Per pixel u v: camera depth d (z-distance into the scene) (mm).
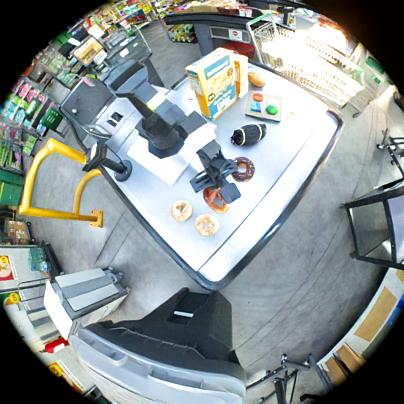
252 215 597
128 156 748
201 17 1015
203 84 454
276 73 626
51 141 688
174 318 864
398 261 473
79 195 1430
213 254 600
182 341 567
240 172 576
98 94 950
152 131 570
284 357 1021
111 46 971
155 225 656
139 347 435
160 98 295
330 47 584
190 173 660
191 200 642
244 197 600
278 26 726
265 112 620
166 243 611
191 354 435
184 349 464
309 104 591
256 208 598
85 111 947
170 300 1061
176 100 744
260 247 530
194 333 645
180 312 903
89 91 1018
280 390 733
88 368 305
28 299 1086
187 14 1008
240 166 621
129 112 797
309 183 521
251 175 573
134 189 709
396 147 956
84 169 547
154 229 635
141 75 264
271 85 647
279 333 1154
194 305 1092
